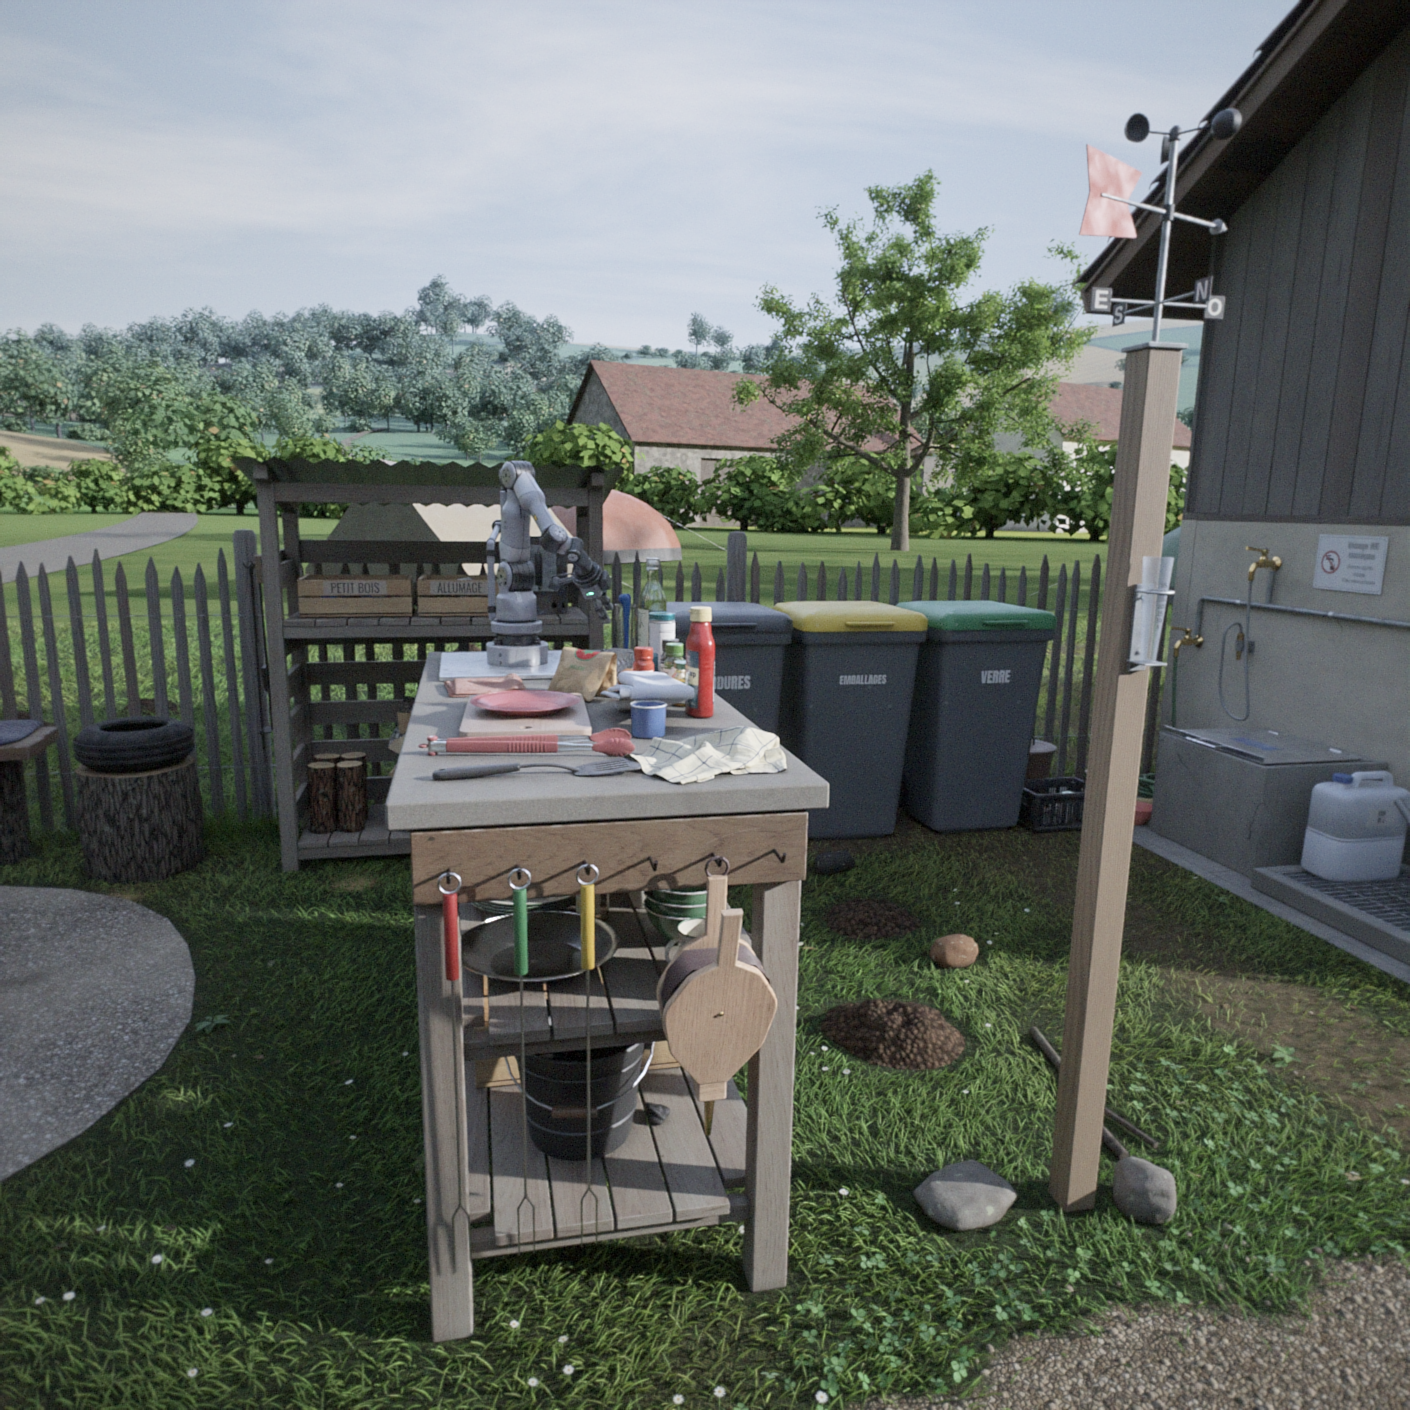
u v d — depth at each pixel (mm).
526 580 2393
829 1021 2508
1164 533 38622
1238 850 3582
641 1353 1532
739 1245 1747
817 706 3719
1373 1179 1962
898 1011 2432
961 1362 1525
